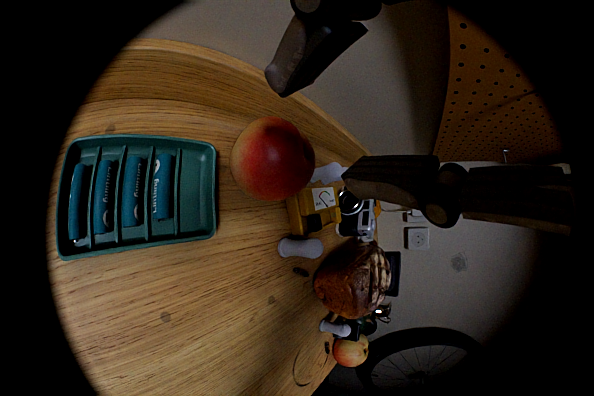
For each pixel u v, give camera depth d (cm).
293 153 11.7
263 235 18.5
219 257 13.9
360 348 28.1
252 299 16.7
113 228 5.6
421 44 5.4
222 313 13.5
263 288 18.1
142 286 7.6
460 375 43.4
